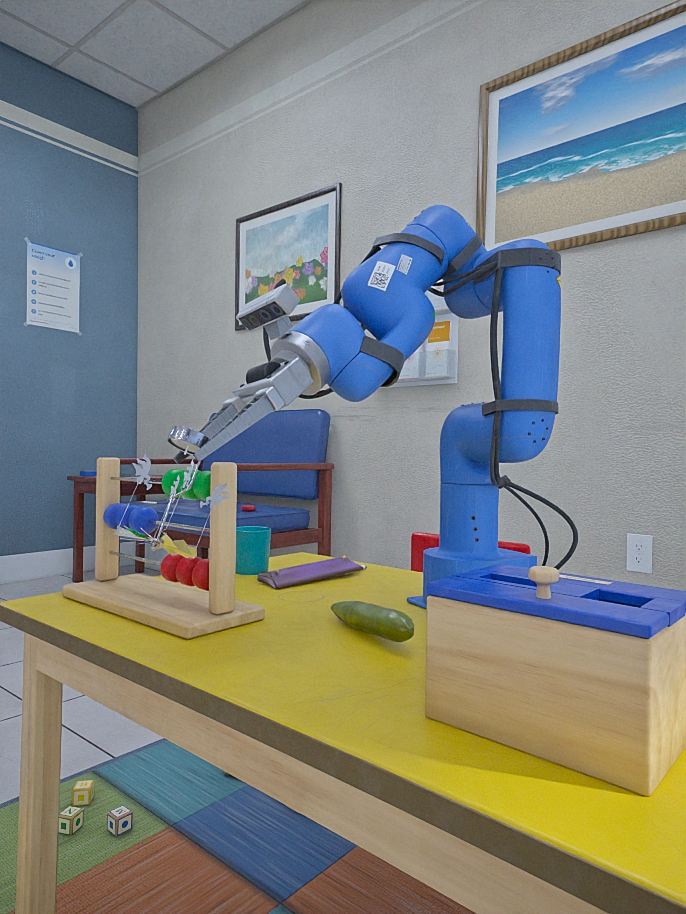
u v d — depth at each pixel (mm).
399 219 2547
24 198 3327
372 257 793
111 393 3707
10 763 1447
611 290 2008
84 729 1615
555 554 2126
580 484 2070
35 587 3192
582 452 2066
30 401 3365
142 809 1259
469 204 2339
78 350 3554
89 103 3582
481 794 405
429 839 443
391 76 2574
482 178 2281
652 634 406
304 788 523
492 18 2283
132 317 3799
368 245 2652
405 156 2528
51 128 3426
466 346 2346
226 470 748
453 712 499
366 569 1142
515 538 2219
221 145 3291
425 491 2465
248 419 656
